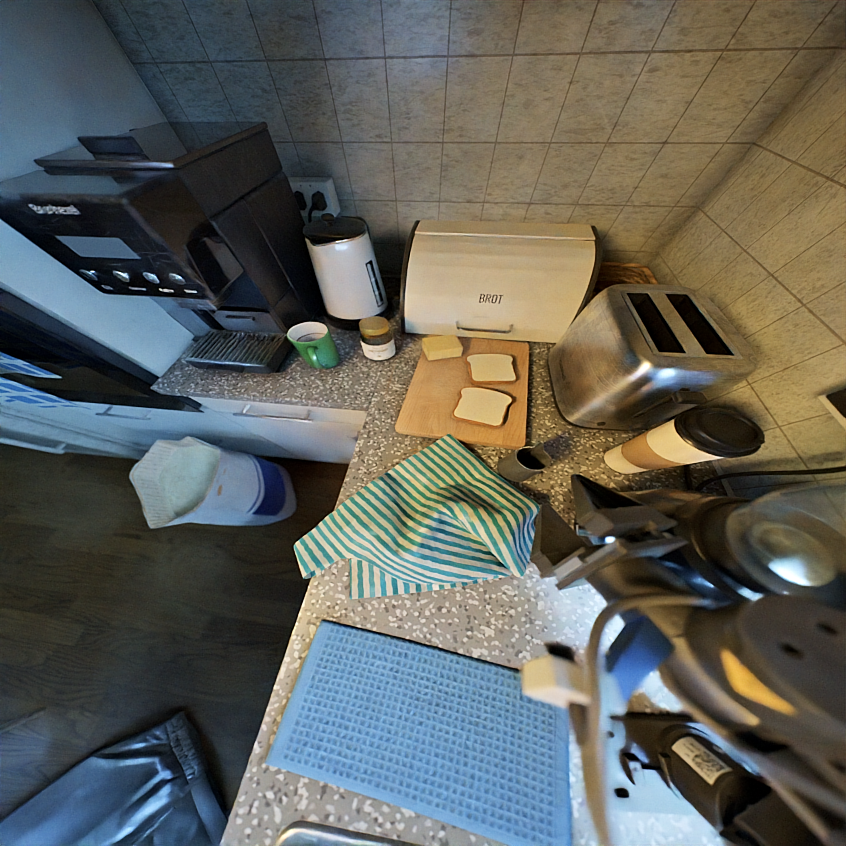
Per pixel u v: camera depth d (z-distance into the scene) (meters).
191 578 1.104
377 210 0.611
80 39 0.384
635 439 0.374
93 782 0.795
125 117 0.445
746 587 0.208
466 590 0.340
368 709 0.279
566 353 0.471
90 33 0.393
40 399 0.531
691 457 0.308
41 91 0.358
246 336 0.556
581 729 0.121
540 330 0.565
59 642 0.995
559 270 0.496
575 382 0.430
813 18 0.342
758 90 0.399
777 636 0.114
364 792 0.248
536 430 0.472
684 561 0.235
